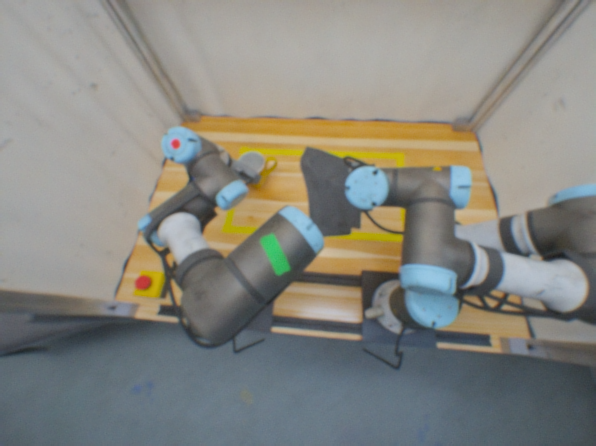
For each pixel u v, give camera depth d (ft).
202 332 0.784
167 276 1.293
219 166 1.379
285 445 3.984
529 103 2.173
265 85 2.718
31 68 1.525
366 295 2.075
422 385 4.240
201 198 1.322
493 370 4.282
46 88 1.616
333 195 2.523
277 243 0.876
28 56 1.500
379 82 2.565
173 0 2.031
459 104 2.724
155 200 2.693
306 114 3.045
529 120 2.134
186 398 4.310
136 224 2.525
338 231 2.445
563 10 1.732
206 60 2.491
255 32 2.208
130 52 2.283
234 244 2.441
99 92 2.020
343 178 2.650
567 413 3.985
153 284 2.134
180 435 4.095
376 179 1.096
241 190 1.380
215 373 4.451
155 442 4.069
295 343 4.599
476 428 3.964
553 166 1.921
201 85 2.774
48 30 1.610
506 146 2.383
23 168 1.522
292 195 2.643
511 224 1.213
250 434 4.063
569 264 0.917
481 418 4.014
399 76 2.493
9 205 1.450
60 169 1.742
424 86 2.550
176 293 2.266
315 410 4.161
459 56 2.255
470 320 2.066
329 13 2.021
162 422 4.180
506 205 2.365
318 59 2.409
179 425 4.153
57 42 1.671
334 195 2.528
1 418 4.291
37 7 1.533
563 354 1.593
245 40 2.280
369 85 2.591
